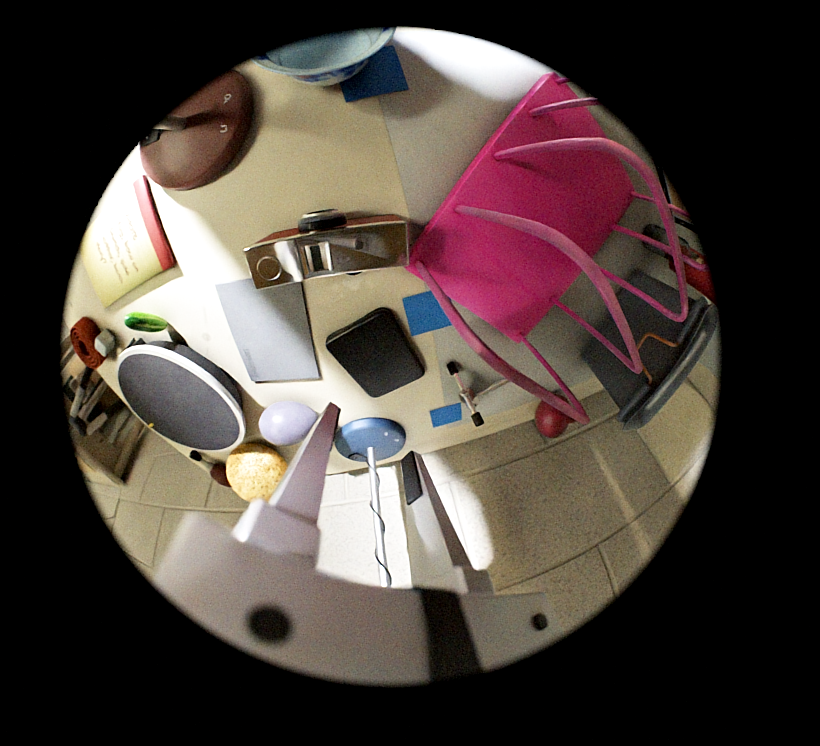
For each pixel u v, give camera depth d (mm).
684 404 305
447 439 418
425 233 185
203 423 256
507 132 130
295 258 138
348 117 130
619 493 271
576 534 259
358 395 315
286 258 137
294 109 118
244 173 143
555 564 240
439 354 287
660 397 233
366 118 132
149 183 118
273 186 155
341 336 241
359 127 137
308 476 65
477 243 190
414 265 198
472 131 142
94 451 444
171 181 117
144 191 117
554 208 172
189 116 85
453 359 295
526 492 343
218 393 228
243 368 263
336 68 70
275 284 146
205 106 85
